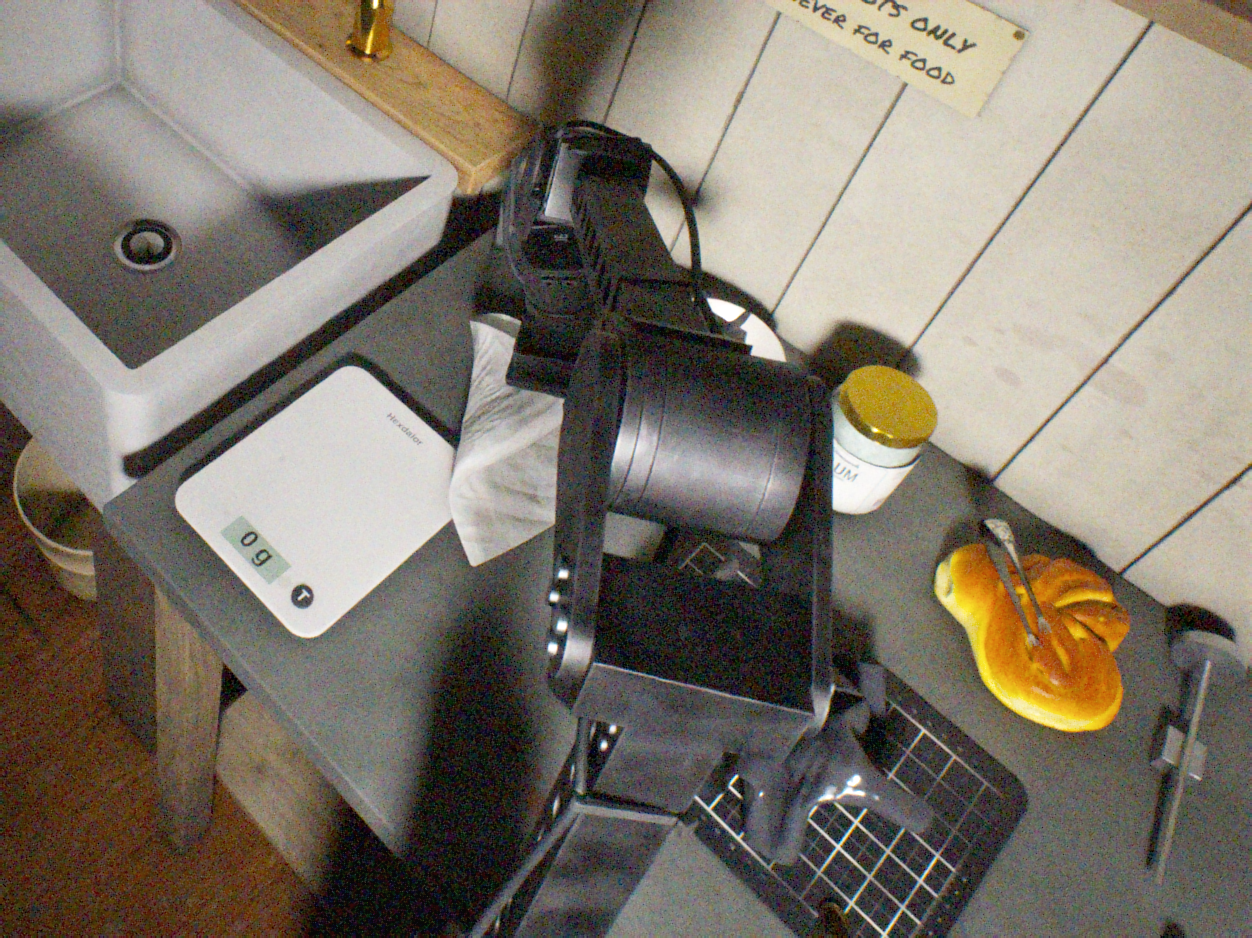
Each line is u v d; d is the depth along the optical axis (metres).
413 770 0.871
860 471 0.998
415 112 1.298
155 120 1.609
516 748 0.888
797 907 0.826
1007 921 0.834
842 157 1.046
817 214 1.092
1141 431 0.961
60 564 1.712
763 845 0.849
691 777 0.399
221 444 1.048
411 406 1.093
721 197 1.165
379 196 1.337
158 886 1.551
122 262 1.429
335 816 1.425
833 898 0.832
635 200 0.706
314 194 1.432
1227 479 0.928
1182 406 0.928
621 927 0.811
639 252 0.605
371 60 1.348
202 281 1.421
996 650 0.940
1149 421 0.953
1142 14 0.659
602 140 0.789
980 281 1.004
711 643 0.383
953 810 0.880
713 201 1.174
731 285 1.207
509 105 1.323
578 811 0.411
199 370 1.071
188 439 1.142
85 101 1.623
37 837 1.579
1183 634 0.964
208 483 1.000
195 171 1.548
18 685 1.714
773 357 1.112
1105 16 0.840
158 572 0.965
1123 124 0.865
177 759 1.342
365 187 1.349
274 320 1.119
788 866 0.844
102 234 1.459
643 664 0.374
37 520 1.800
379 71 1.341
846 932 0.816
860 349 1.127
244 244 1.467
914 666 0.959
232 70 1.442
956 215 0.992
